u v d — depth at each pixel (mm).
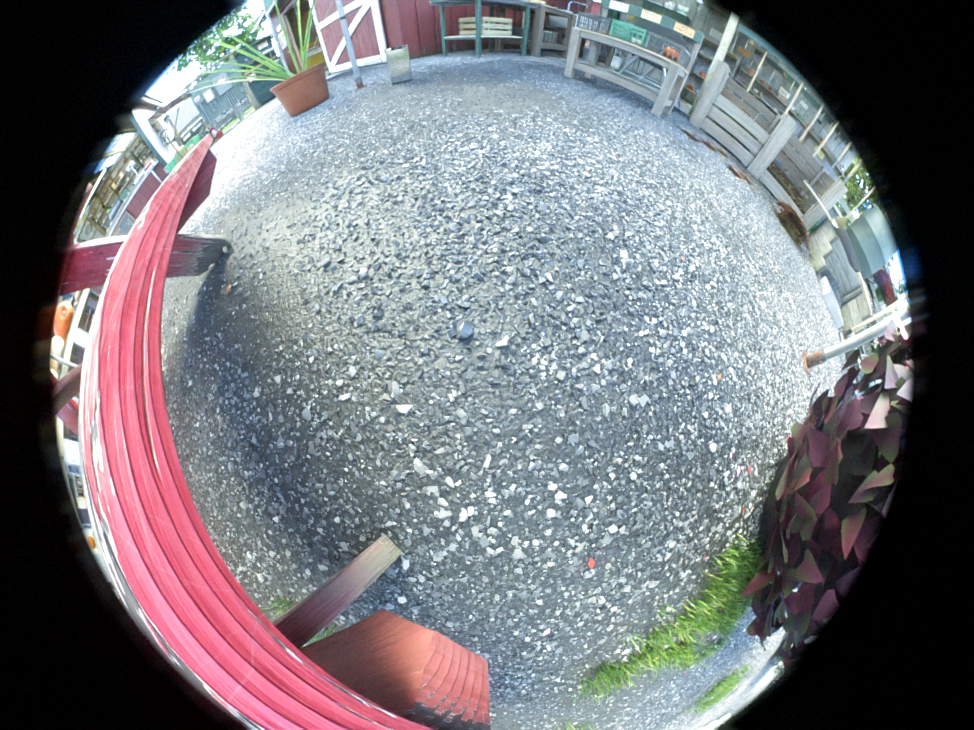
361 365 383
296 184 542
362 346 392
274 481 331
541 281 421
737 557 263
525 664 237
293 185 546
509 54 1336
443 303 410
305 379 381
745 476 319
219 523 287
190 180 85
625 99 892
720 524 294
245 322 413
